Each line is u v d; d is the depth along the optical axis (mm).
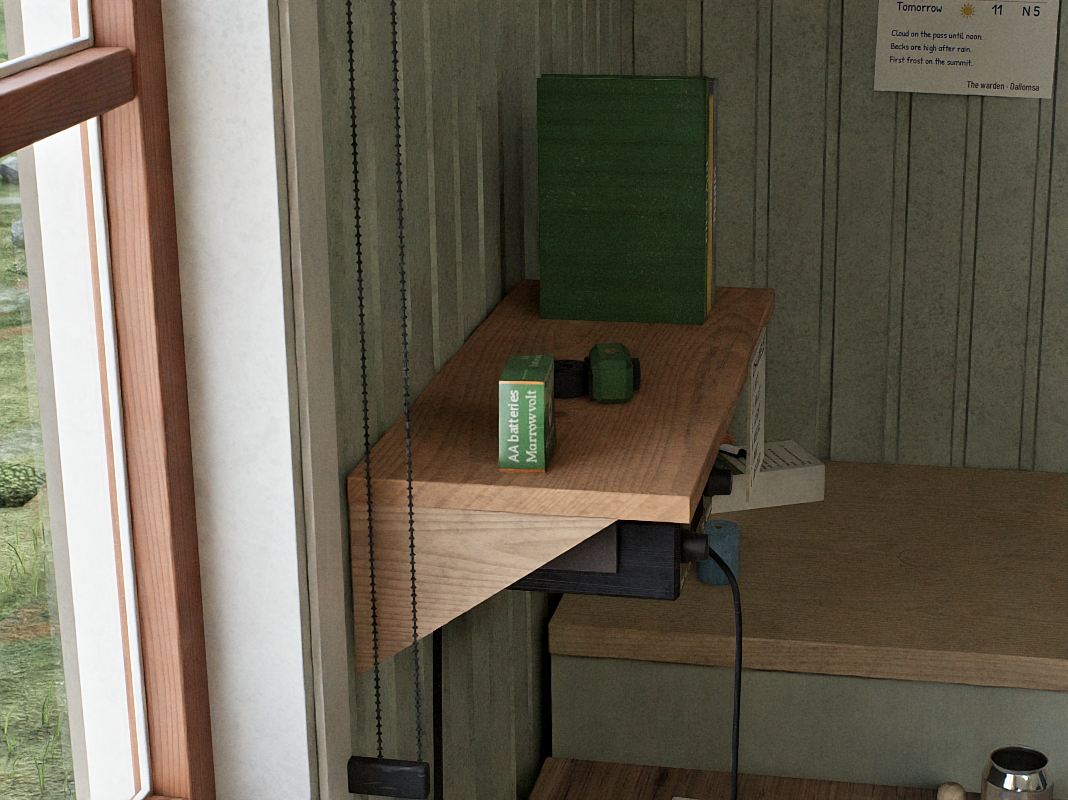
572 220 1867
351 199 1494
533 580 1550
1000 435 2617
